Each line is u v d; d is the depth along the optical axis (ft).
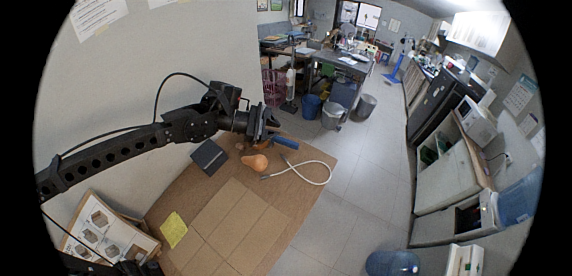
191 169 1.761
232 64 1.708
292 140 2.135
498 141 1.264
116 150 0.361
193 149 1.809
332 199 4.077
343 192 4.212
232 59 1.659
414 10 7.265
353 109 6.869
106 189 0.696
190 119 0.704
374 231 3.363
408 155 5.119
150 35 0.655
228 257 1.117
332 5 12.265
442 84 3.285
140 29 0.540
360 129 5.974
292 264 2.908
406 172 4.594
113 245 0.538
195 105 0.880
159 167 1.366
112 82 0.548
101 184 0.635
